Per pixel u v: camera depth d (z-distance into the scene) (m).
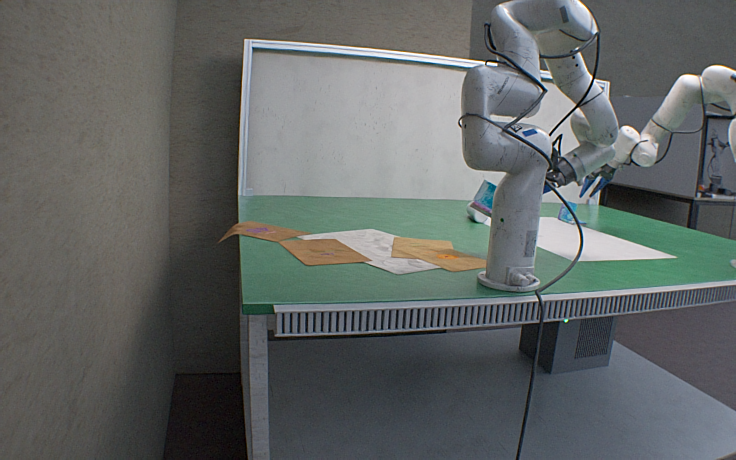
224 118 2.100
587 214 2.127
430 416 1.631
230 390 2.150
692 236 1.736
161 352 1.775
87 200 0.815
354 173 2.170
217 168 2.128
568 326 1.944
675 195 4.321
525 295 0.963
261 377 0.861
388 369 1.963
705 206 6.117
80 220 0.773
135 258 1.298
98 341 0.872
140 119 1.323
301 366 1.935
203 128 2.082
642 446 1.443
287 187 2.109
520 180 0.963
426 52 2.297
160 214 1.822
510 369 2.007
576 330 1.960
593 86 1.140
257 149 2.041
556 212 2.122
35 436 0.516
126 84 1.102
